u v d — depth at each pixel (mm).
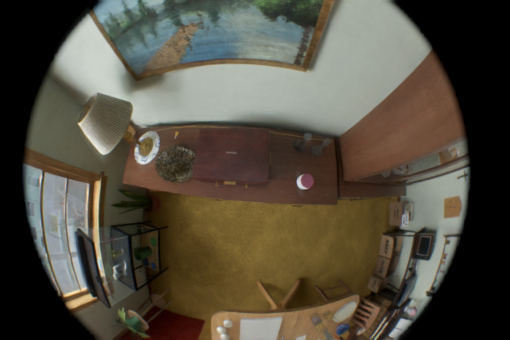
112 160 920
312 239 1443
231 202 1557
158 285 1275
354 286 1209
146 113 747
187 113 790
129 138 614
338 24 177
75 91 272
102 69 273
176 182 746
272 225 1495
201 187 755
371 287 1063
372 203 1507
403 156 301
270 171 772
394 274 957
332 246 1407
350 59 289
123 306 584
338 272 1307
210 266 1384
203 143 678
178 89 567
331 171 768
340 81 413
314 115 700
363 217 1470
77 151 481
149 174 774
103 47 166
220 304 1246
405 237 1064
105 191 825
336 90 471
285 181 759
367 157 549
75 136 436
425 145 176
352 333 585
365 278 1220
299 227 1482
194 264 1385
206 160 658
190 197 1570
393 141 356
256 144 673
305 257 1394
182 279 1326
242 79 517
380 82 310
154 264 1155
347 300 604
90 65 201
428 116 134
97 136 353
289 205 1542
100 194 741
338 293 1211
